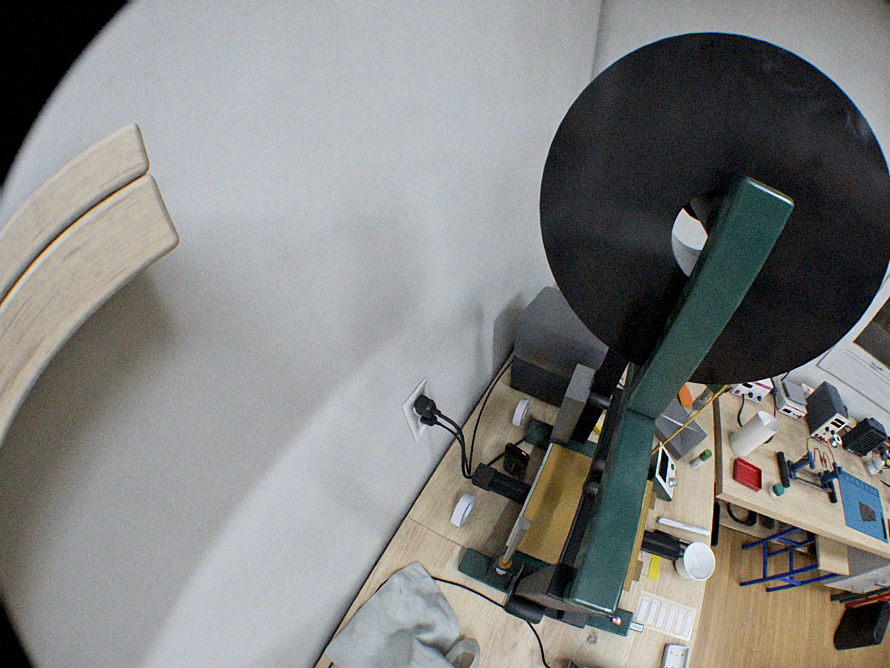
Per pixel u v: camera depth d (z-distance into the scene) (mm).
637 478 150
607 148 105
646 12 346
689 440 713
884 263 67
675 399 844
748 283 94
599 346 695
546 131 495
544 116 453
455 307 483
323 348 254
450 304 463
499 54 249
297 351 224
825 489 618
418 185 275
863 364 821
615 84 81
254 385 191
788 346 127
